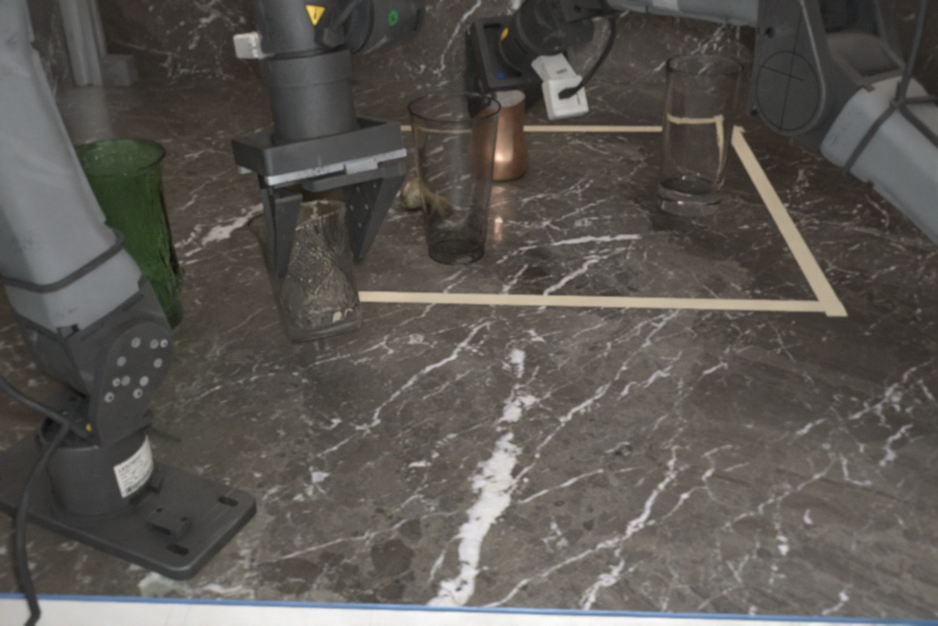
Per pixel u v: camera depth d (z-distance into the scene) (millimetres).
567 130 1252
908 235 986
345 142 661
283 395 753
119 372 575
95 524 613
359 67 1431
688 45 1395
